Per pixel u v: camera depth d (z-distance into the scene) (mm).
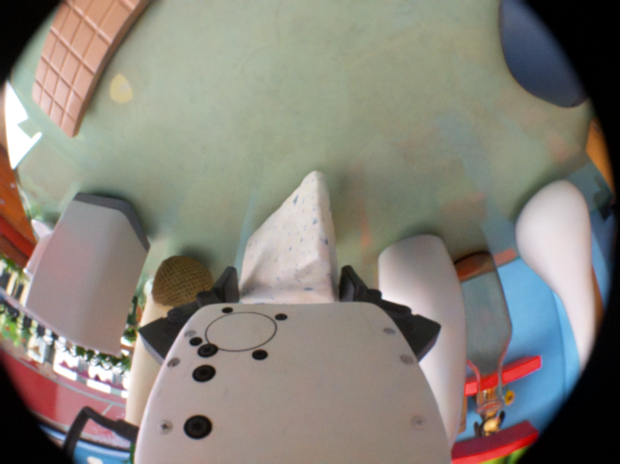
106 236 155
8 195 873
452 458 468
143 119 123
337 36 85
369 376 56
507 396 513
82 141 128
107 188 178
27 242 1169
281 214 168
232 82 108
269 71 103
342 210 193
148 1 53
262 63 99
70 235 139
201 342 73
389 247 210
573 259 79
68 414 1226
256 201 189
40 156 129
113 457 1046
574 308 69
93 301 129
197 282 244
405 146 136
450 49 76
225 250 259
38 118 93
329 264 112
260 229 192
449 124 115
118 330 167
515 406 510
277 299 161
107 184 173
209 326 84
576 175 102
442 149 132
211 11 72
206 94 113
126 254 186
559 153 96
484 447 405
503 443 325
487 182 148
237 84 109
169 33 78
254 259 175
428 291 158
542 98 60
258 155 151
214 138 140
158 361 84
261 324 87
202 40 85
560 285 93
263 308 103
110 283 157
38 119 94
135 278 209
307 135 137
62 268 121
